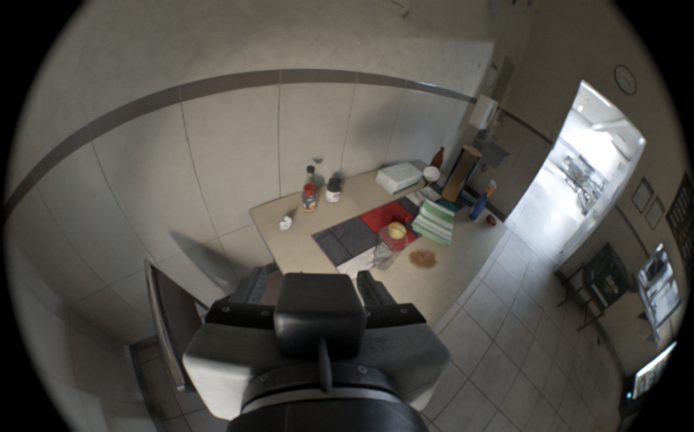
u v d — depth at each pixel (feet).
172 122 1.335
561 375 3.054
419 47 2.334
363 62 2.118
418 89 2.970
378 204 3.032
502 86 4.699
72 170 0.694
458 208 3.347
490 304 4.858
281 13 1.227
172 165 1.583
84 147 0.729
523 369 3.442
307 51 1.675
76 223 0.913
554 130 4.664
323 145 2.702
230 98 1.576
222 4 0.867
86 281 1.197
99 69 0.471
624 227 2.960
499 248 6.538
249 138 1.997
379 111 2.857
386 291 0.508
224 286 3.235
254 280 0.495
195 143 1.628
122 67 0.654
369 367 0.219
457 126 4.610
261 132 2.041
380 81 2.469
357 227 2.642
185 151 1.602
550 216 9.566
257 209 2.576
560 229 8.813
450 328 4.293
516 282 5.525
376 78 2.398
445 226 2.895
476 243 2.816
